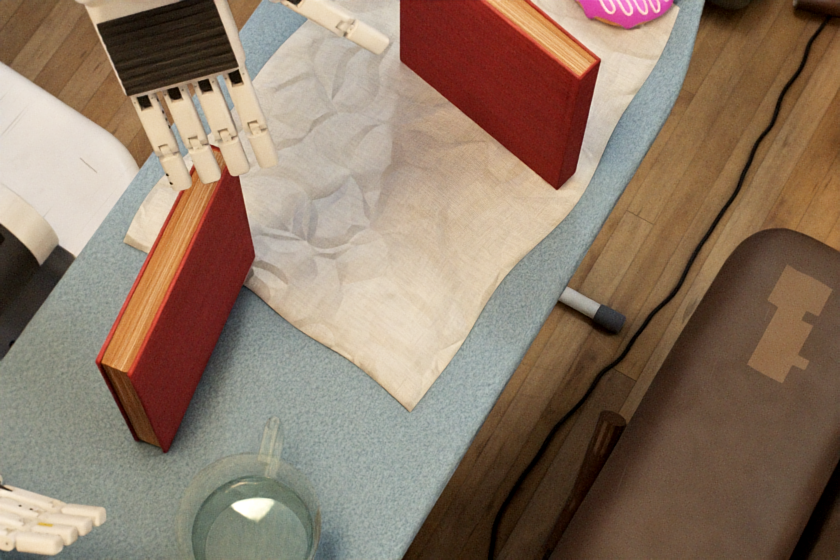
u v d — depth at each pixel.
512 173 1.560
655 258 2.487
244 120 1.132
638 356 2.434
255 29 1.609
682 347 1.819
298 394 1.482
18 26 2.602
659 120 1.586
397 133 1.573
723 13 2.632
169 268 1.300
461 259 1.529
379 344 1.498
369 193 1.551
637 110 1.587
